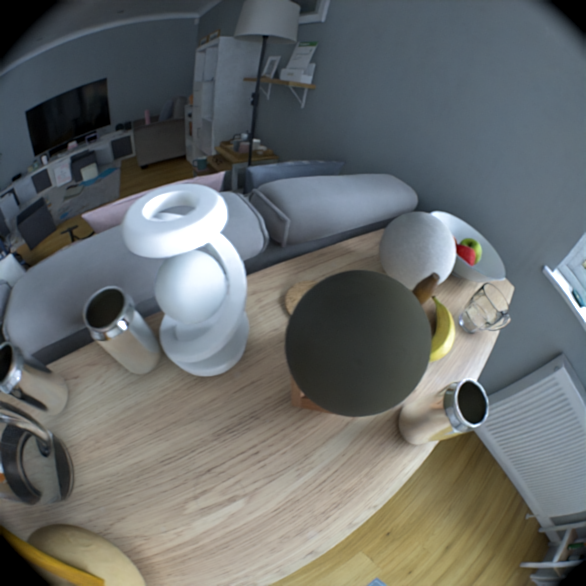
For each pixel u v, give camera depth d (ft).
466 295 1.637
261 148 5.071
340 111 3.340
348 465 0.792
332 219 1.514
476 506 2.296
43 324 0.637
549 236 1.649
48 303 0.651
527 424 2.035
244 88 4.369
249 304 1.210
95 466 0.526
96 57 3.558
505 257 2.270
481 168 2.076
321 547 0.542
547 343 1.967
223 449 0.754
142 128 6.054
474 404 0.713
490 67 1.191
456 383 0.706
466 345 1.305
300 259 1.496
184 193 0.545
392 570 1.634
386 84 2.431
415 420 0.797
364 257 1.639
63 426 0.561
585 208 1.101
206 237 0.485
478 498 2.404
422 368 0.564
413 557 1.771
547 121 1.046
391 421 0.940
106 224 1.468
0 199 3.640
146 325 0.778
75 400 0.662
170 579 0.306
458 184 2.443
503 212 2.081
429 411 0.731
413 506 2.422
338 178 1.753
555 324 1.825
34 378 0.447
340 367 0.532
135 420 0.722
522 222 1.908
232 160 4.599
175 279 0.616
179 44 5.754
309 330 0.594
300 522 0.611
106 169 7.172
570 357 1.644
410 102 2.343
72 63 2.840
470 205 2.432
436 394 0.751
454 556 1.642
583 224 1.191
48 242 4.161
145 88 6.743
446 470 2.833
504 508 2.136
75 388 0.695
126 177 6.882
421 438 0.772
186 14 4.354
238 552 0.482
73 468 0.468
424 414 0.754
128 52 4.509
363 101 2.898
